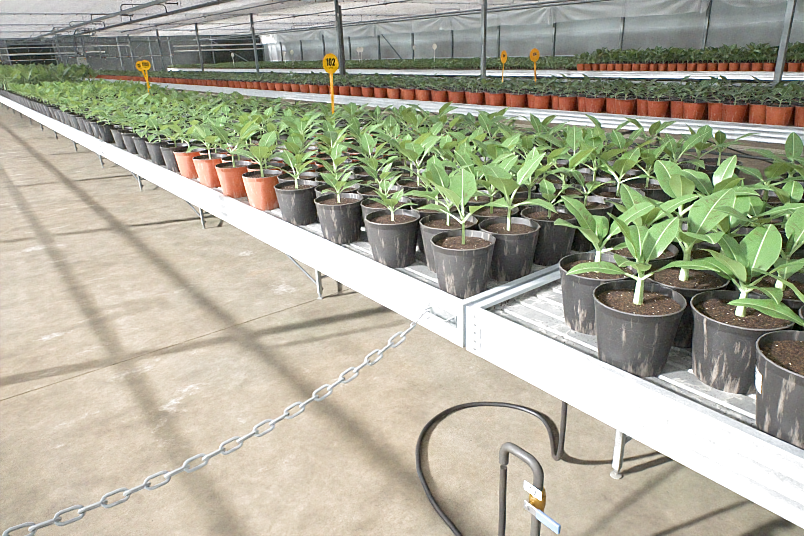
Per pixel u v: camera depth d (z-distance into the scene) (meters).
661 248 1.203
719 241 1.173
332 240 2.141
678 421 1.105
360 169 2.689
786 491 0.973
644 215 1.457
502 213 1.938
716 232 1.194
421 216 1.950
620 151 2.140
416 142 2.458
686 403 1.090
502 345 1.457
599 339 1.261
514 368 1.443
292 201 2.341
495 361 1.491
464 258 1.572
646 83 6.017
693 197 1.451
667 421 1.126
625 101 5.349
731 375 1.141
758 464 1.001
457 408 2.408
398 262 1.881
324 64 4.100
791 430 0.974
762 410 1.022
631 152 2.102
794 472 0.955
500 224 1.820
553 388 1.351
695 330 1.182
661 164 1.709
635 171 2.423
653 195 2.124
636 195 1.555
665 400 1.115
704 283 1.321
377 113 4.000
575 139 2.452
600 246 1.392
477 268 1.596
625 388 1.186
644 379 1.217
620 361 1.223
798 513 0.966
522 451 1.363
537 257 1.860
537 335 1.366
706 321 1.137
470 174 1.697
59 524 1.114
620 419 1.216
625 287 1.321
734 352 1.116
